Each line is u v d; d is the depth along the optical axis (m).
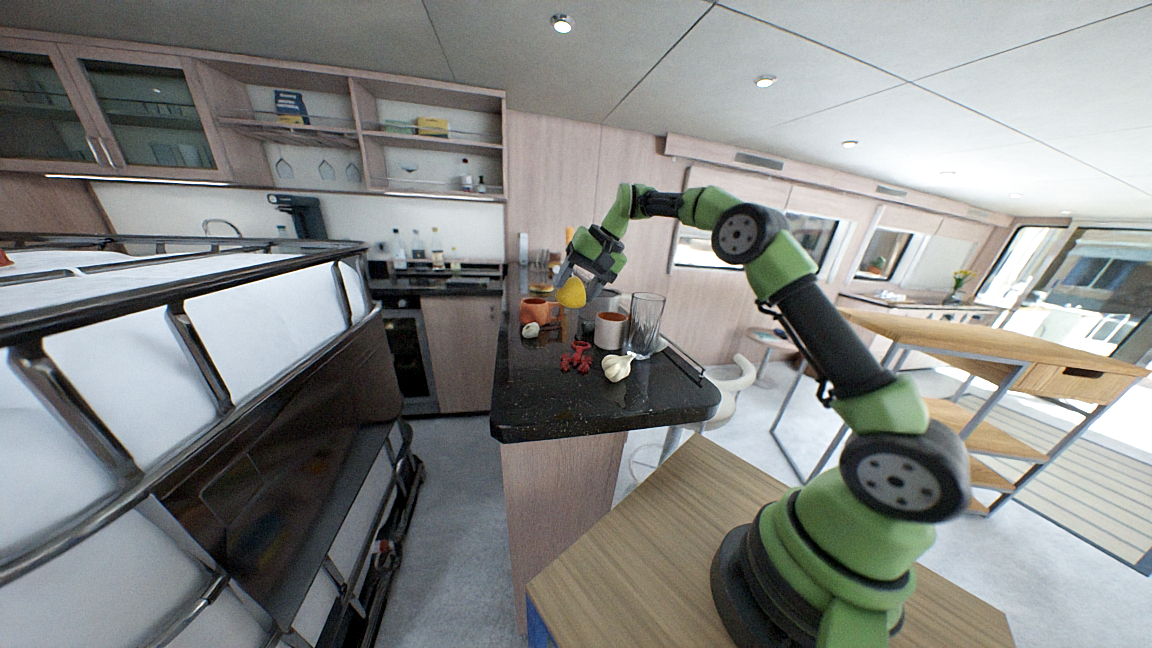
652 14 0.761
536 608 0.328
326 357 0.654
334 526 0.641
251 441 0.442
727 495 0.490
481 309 1.524
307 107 1.347
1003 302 3.590
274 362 0.536
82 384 0.280
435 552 1.074
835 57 0.846
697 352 2.731
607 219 0.431
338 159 1.472
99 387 0.291
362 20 0.849
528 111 1.575
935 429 0.207
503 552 1.101
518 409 0.447
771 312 0.283
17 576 0.218
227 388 0.417
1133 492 1.550
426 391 1.743
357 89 1.223
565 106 1.470
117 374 0.309
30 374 0.228
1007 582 1.068
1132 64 0.671
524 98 1.402
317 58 1.081
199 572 0.374
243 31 0.907
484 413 1.900
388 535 1.030
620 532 0.417
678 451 0.586
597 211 1.944
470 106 1.459
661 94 1.241
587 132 1.716
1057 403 1.165
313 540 0.568
